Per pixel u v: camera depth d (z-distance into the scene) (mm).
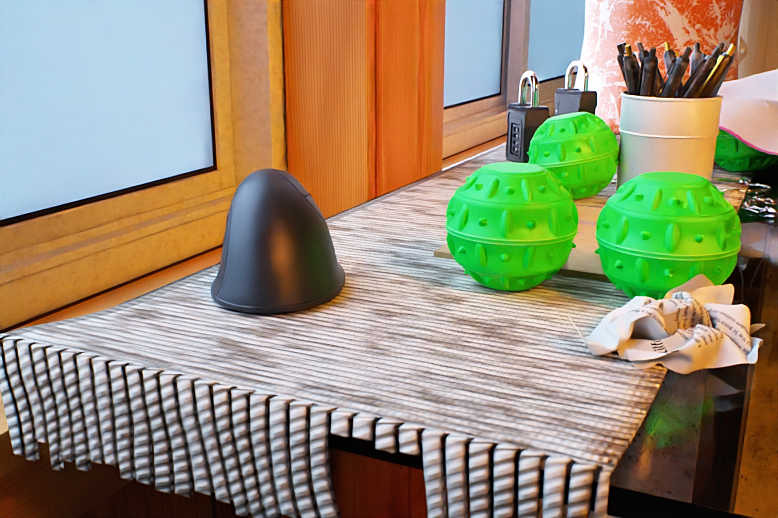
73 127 663
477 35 1415
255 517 364
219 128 821
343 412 325
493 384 372
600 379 381
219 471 362
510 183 472
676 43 1086
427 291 499
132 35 707
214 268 542
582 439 311
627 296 492
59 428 402
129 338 409
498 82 1539
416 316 458
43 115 636
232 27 810
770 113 834
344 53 788
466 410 335
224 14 805
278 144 836
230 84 828
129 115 716
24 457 445
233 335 426
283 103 834
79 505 503
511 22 1506
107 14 680
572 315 461
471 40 1394
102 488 519
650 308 400
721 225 441
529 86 1582
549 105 1680
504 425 320
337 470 834
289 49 811
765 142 809
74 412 389
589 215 666
